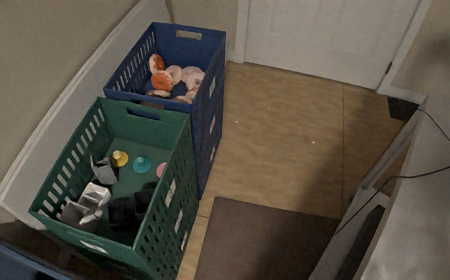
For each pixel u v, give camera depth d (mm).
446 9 1255
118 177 940
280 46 1785
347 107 1758
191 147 949
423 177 627
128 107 867
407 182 618
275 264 1211
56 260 1093
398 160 1542
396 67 1644
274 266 1206
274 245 1260
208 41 1125
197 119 946
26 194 783
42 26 777
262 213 1346
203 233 1289
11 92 726
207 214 1342
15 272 775
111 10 1123
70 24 904
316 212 1359
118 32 1129
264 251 1243
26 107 803
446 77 1584
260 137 1603
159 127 912
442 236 541
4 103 709
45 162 851
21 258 662
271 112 1709
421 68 1603
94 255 865
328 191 1424
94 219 818
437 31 1377
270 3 1568
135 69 1066
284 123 1665
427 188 610
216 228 1299
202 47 1156
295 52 1792
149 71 1194
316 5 1511
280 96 1788
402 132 963
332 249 1109
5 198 708
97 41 1093
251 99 1764
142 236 647
